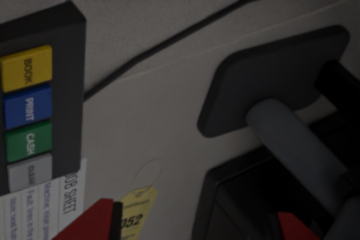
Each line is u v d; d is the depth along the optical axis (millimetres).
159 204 800
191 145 753
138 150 710
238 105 723
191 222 867
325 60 751
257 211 767
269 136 678
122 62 611
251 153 814
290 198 779
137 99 655
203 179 813
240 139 796
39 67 524
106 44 586
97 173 700
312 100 792
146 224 815
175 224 850
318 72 759
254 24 670
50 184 670
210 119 714
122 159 706
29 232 704
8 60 509
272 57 697
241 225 773
